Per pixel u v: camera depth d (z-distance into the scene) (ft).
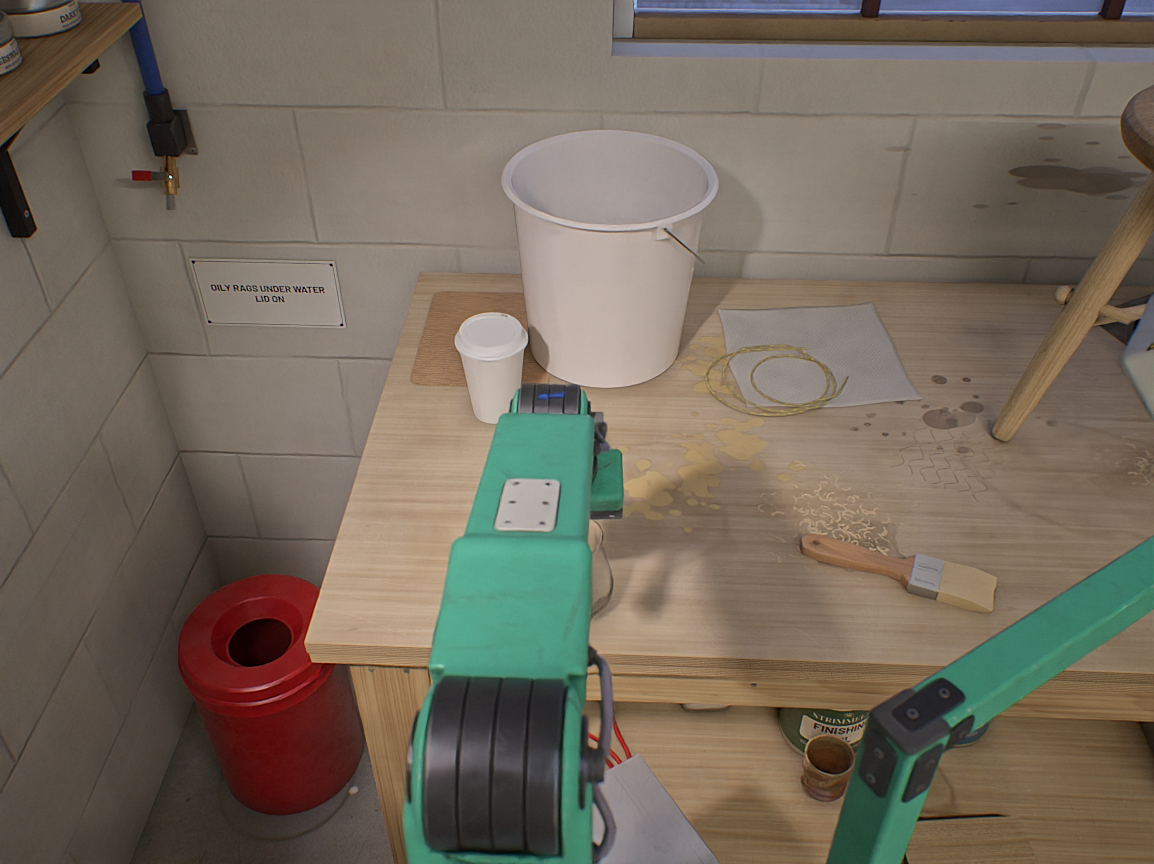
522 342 4.307
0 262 4.562
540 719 1.465
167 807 6.225
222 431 6.356
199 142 5.159
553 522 1.886
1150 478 4.223
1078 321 3.948
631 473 4.262
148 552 6.083
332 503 6.701
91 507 5.408
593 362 4.593
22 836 4.859
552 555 1.780
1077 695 3.740
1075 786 5.791
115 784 5.758
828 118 4.927
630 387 4.707
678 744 6.006
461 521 4.053
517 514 1.914
